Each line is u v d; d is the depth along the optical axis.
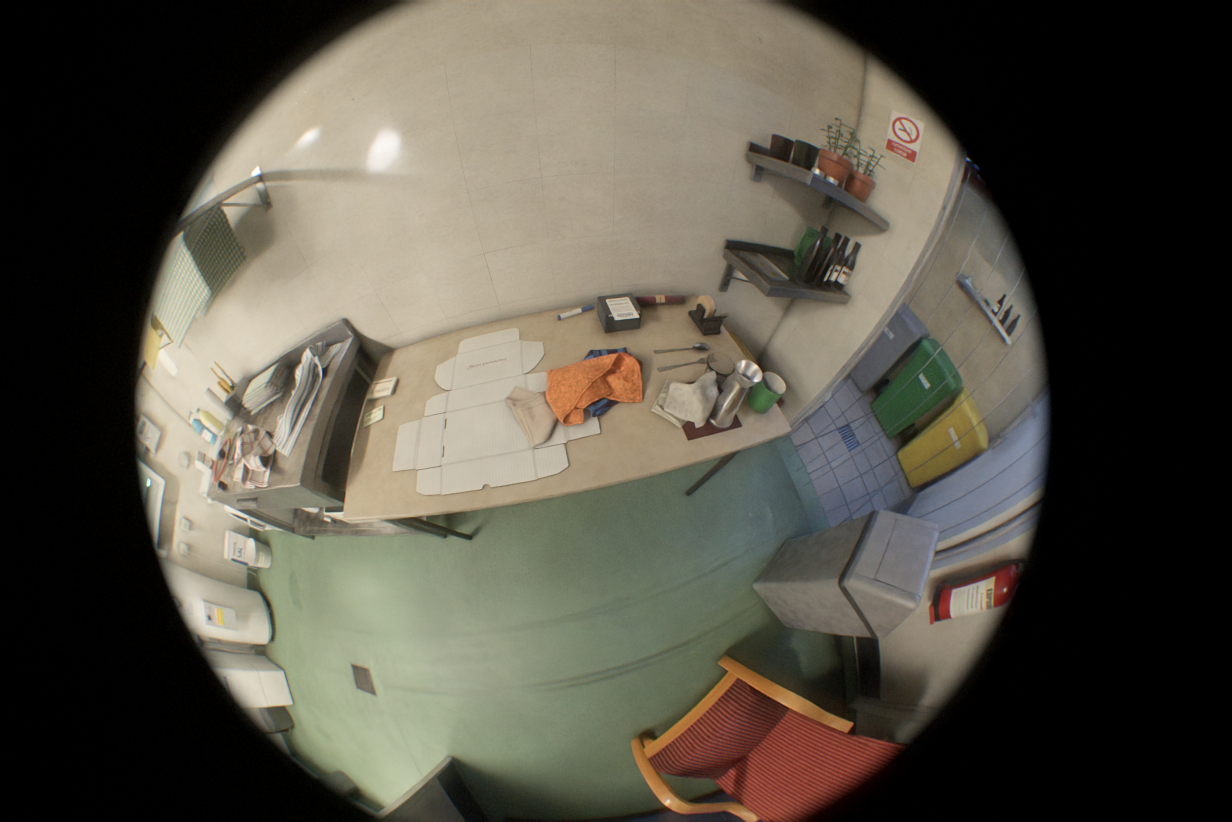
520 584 1.051
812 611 0.619
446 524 1.194
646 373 0.720
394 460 0.579
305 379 0.528
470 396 0.686
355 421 0.722
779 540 1.099
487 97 0.275
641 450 0.596
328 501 0.524
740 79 0.233
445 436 0.619
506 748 0.530
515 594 1.023
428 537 1.149
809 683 0.594
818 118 0.261
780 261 0.758
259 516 0.620
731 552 1.098
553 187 0.536
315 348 0.640
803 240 0.679
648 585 1.044
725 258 0.783
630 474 0.566
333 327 0.618
